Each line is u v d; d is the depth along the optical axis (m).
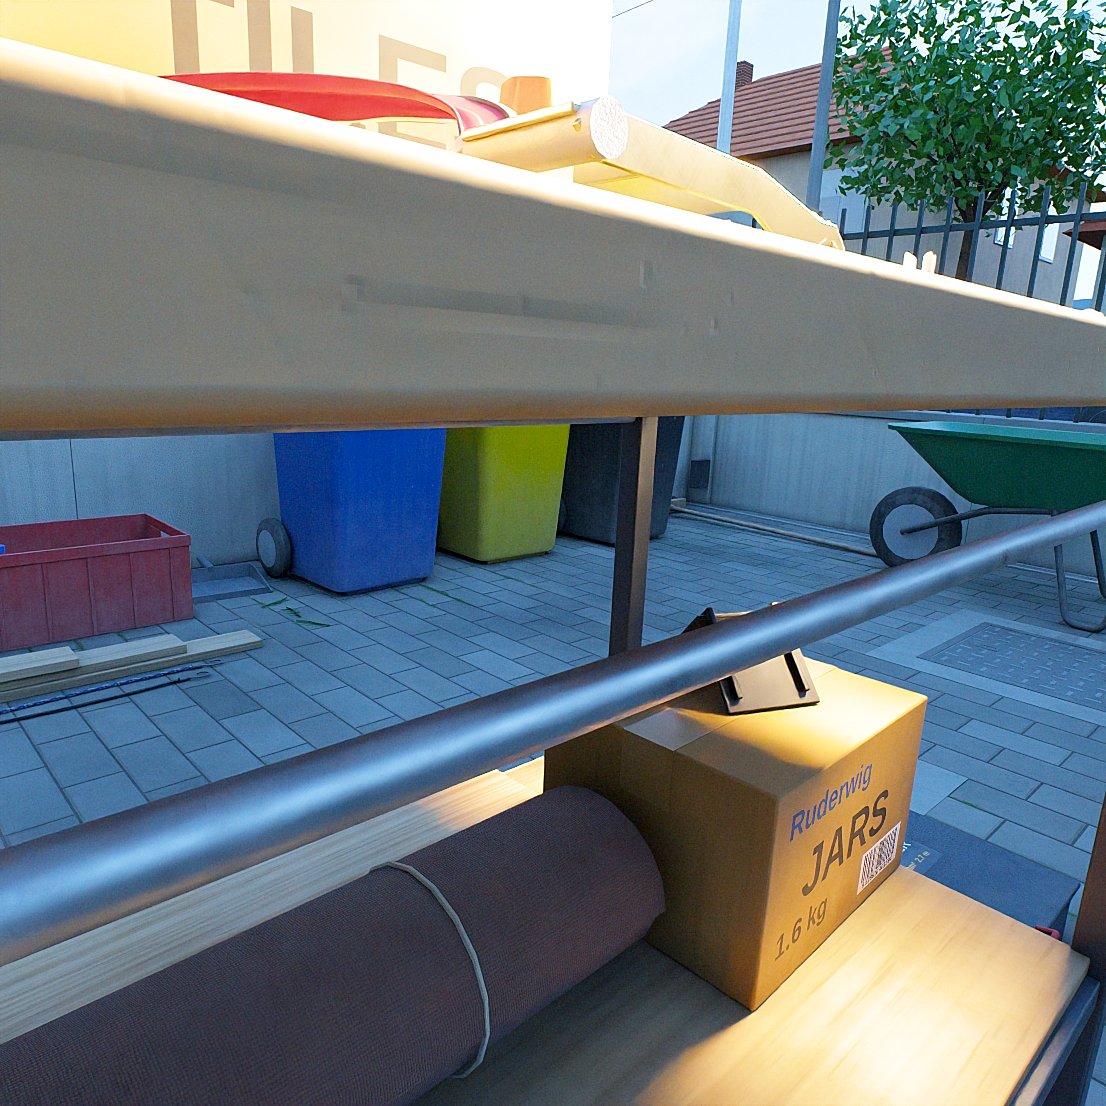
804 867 0.584
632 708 0.147
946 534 2.946
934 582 0.235
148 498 2.593
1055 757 1.640
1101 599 2.859
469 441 2.849
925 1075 0.526
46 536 2.260
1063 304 3.200
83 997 0.505
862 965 0.621
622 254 0.074
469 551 2.965
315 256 0.054
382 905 0.481
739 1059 0.531
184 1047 0.383
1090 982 0.634
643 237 0.076
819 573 3.050
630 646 0.973
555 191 0.068
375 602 2.457
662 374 0.081
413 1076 0.433
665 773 0.596
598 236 0.072
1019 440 2.496
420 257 0.060
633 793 0.622
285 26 0.335
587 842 0.565
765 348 0.093
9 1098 0.349
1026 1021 0.574
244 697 1.752
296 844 0.104
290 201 0.052
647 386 0.080
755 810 0.544
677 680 0.154
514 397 0.069
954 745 1.673
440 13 0.377
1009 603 2.756
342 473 2.357
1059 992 0.602
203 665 1.902
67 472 2.421
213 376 0.051
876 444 3.753
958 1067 0.533
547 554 3.159
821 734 0.626
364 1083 0.412
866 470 3.805
